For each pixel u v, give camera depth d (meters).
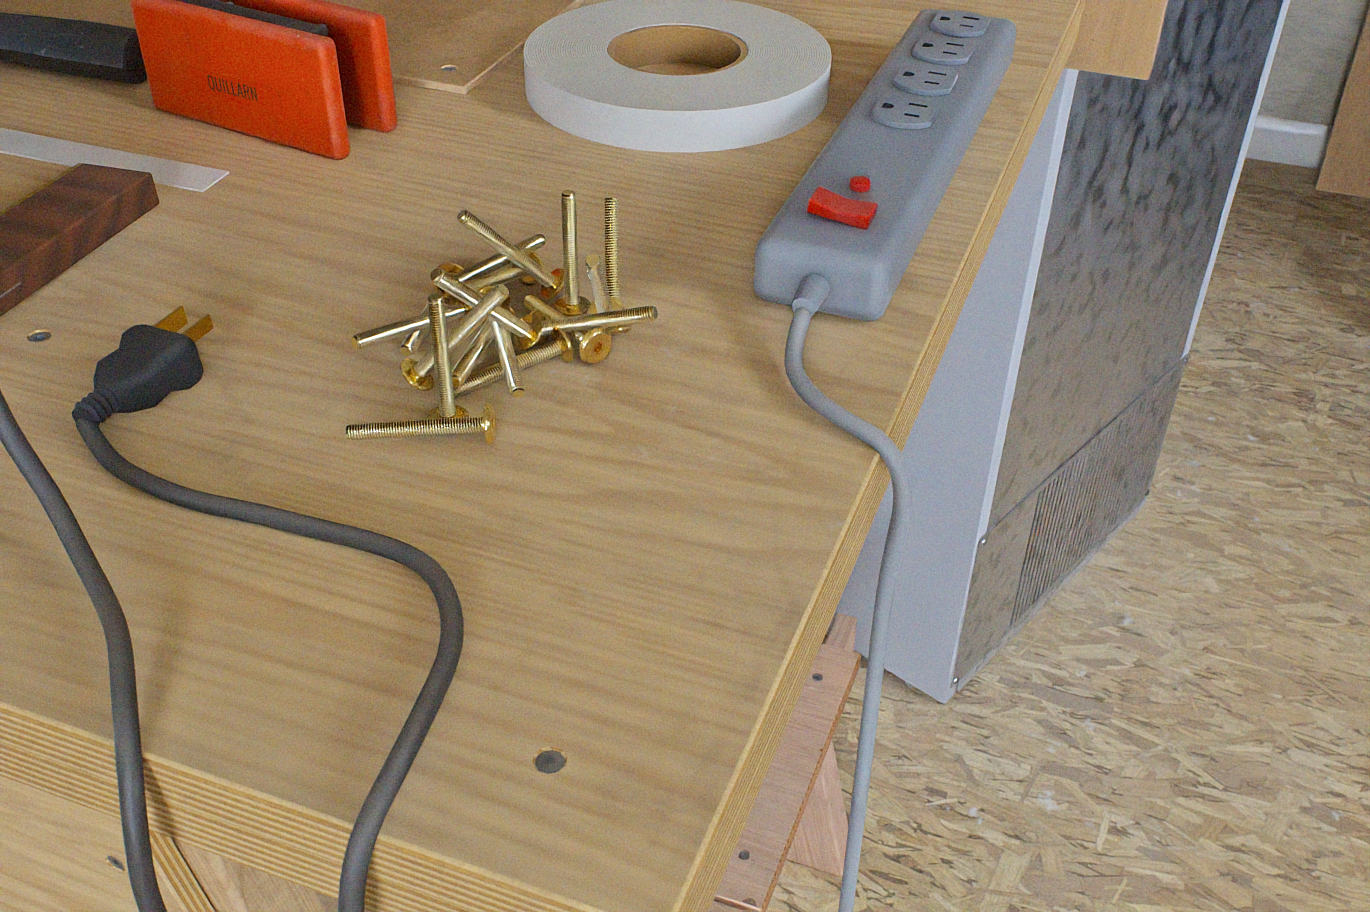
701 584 0.430
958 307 0.619
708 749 0.378
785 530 0.452
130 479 0.461
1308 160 2.653
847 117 0.642
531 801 0.363
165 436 0.488
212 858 0.541
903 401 0.513
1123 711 1.539
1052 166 1.131
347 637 0.410
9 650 0.404
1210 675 1.585
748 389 0.516
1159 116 1.262
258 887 0.565
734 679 0.398
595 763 0.373
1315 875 1.369
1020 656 1.605
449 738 0.379
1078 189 1.192
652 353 0.535
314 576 0.431
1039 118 0.788
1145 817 1.423
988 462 1.315
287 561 0.436
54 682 0.394
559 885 0.342
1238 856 1.386
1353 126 2.514
